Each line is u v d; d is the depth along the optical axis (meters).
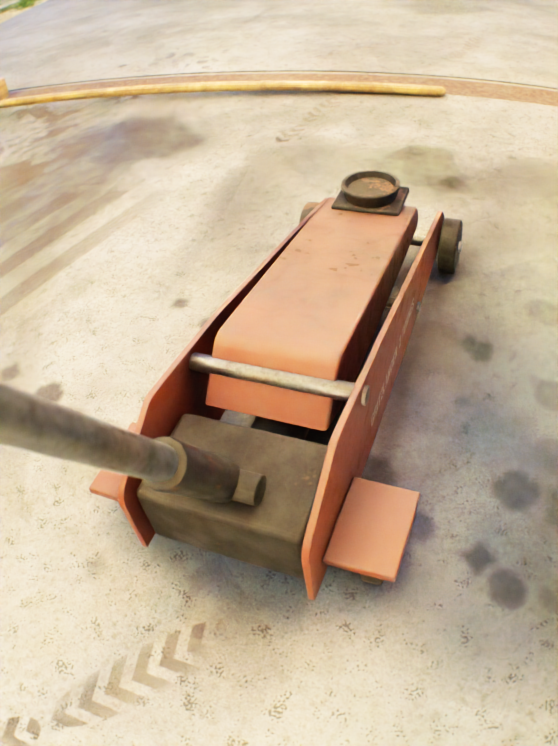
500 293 0.745
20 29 2.500
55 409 0.252
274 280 0.587
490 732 0.404
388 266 0.603
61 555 0.560
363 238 0.645
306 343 0.503
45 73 1.750
